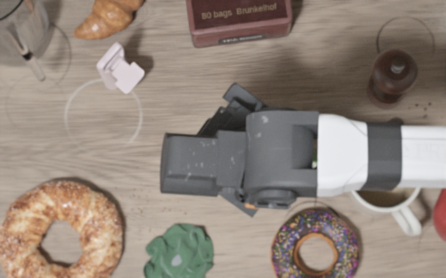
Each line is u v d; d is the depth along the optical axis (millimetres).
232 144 988
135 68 1310
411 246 1295
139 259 1293
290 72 1367
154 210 1312
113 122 1348
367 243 1297
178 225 1298
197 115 1350
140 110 1352
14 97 1359
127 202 1315
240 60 1372
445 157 921
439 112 1348
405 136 932
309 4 1395
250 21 1323
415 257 1291
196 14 1326
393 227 1303
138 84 1363
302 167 934
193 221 1308
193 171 975
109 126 1346
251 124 954
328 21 1388
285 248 1263
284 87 1360
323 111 1350
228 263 1291
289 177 925
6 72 1369
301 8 1394
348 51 1375
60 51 1378
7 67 1371
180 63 1371
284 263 1258
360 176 924
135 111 1352
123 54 1293
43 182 1324
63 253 1296
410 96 1355
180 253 1285
